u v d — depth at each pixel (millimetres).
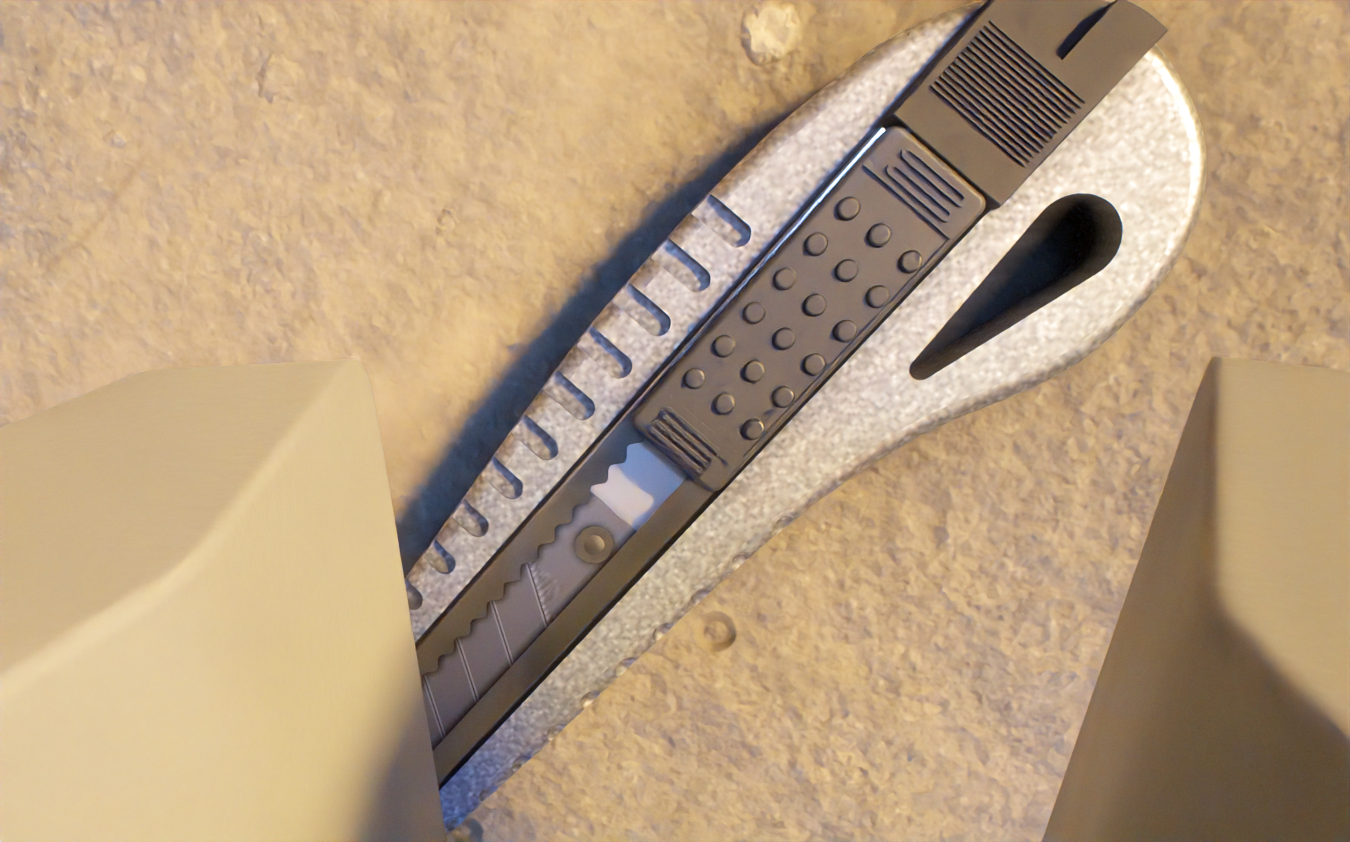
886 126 90
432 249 108
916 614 107
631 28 101
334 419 54
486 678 107
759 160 92
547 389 100
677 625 112
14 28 112
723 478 95
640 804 117
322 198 109
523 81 103
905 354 93
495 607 105
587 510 102
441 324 110
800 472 97
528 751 107
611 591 102
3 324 119
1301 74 91
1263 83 92
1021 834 109
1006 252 90
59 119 113
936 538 105
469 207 107
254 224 111
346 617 56
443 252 108
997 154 87
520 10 102
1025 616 105
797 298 91
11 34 112
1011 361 91
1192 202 86
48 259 116
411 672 72
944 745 109
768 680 111
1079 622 104
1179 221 87
